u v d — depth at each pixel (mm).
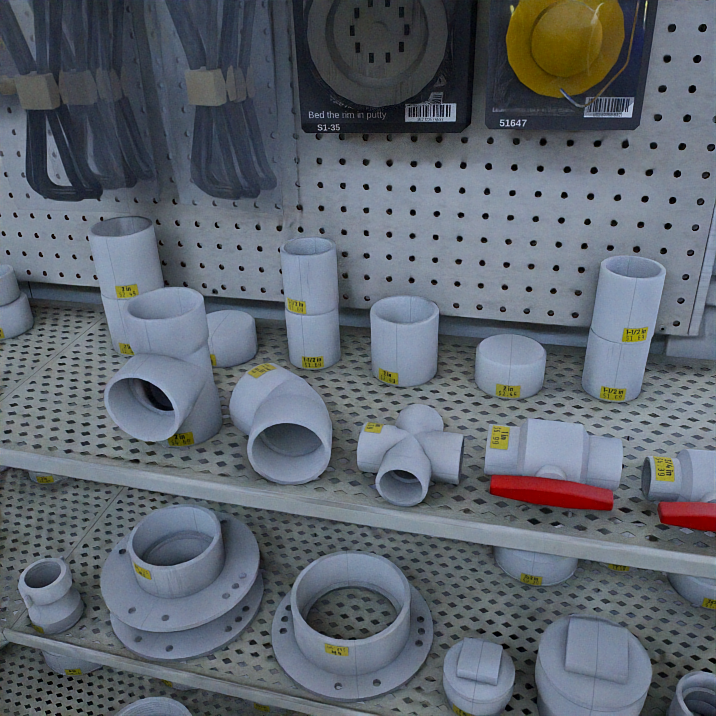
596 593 794
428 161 708
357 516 564
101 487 990
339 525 907
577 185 681
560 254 715
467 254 741
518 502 570
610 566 819
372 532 893
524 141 676
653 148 648
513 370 682
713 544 520
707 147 641
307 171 746
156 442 660
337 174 739
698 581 750
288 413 572
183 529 818
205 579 747
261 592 807
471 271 748
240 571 771
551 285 732
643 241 688
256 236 796
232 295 839
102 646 757
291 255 701
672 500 541
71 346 833
